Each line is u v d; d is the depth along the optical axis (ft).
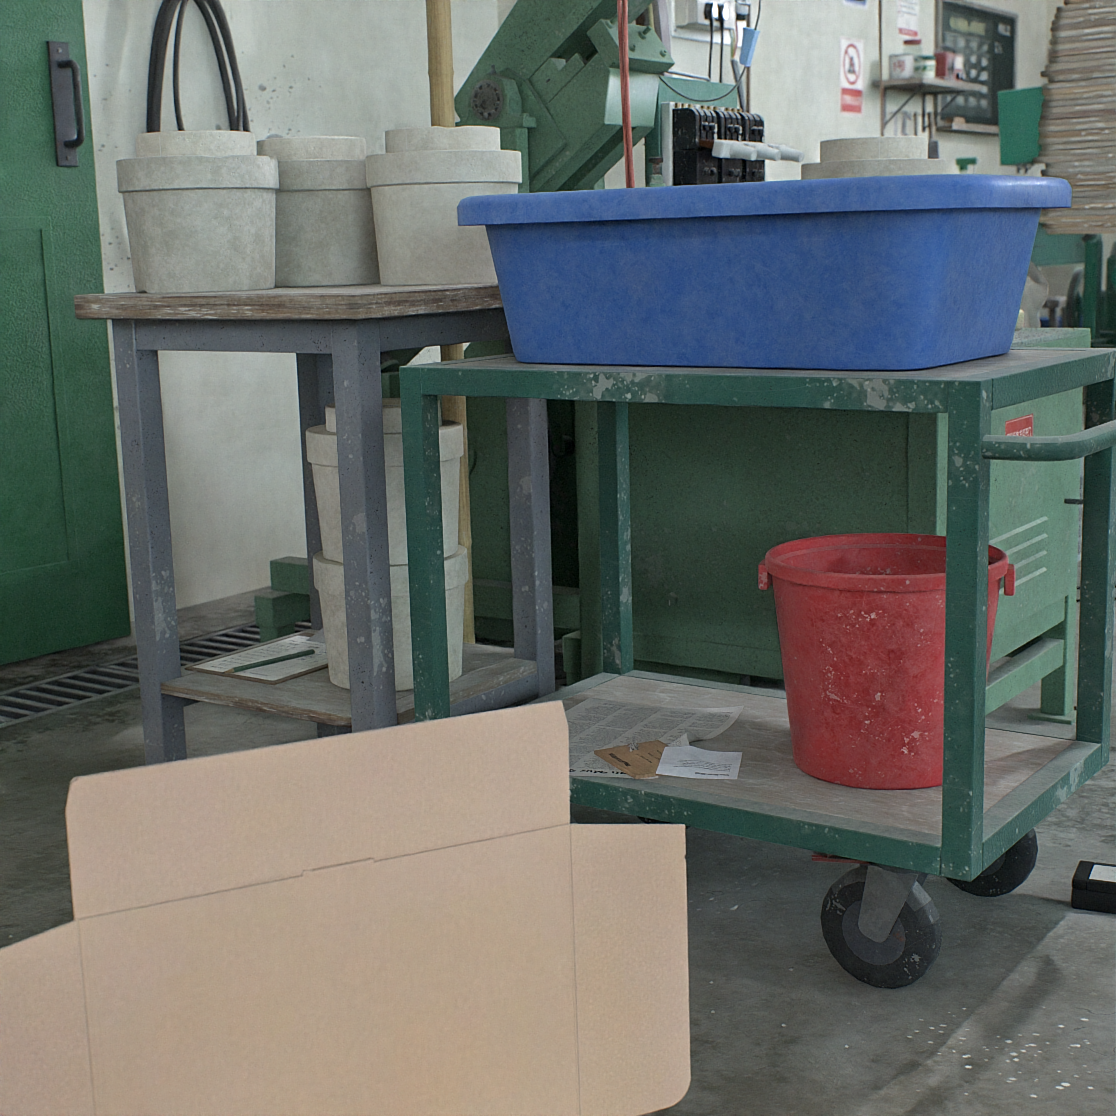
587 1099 4.078
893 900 5.445
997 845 5.277
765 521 7.370
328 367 7.896
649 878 4.067
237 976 3.632
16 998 3.421
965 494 4.905
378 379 6.354
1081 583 6.061
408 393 6.033
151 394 7.023
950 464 4.916
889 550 6.207
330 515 6.878
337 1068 3.769
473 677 7.133
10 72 9.824
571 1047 4.037
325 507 6.894
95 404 10.497
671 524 7.648
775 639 7.443
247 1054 3.668
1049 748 6.090
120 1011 3.527
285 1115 3.728
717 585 7.565
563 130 8.270
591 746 6.263
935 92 21.495
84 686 9.817
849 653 5.569
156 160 6.603
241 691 7.012
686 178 8.683
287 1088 3.721
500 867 3.881
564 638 8.263
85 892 3.456
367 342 6.286
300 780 3.622
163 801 3.494
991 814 5.410
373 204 7.005
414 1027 3.840
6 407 10.021
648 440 7.642
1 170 9.842
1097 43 12.309
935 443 6.848
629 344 5.716
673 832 4.079
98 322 10.455
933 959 5.455
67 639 10.510
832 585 5.511
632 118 8.321
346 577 6.470
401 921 3.788
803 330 5.328
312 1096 3.751
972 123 22.949
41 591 10.331
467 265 6.864
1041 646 8.331
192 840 3.538
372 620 6.444
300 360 7.879
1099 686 6.087
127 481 7.090
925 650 5.525
